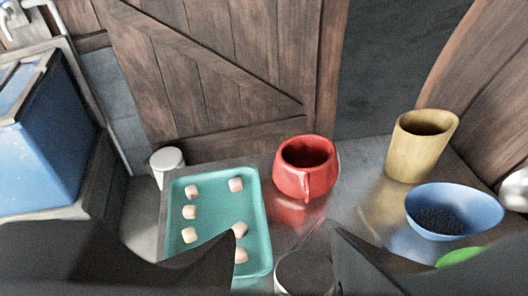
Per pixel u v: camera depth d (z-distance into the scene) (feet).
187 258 0.334
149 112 5.567
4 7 4.421
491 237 1.671
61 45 4.723
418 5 8.170
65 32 4.696
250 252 1.940
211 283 0.369
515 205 1.454
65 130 4.727
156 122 5.714
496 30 1.878
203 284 0.336
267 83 5.102
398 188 1.972
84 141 5.268
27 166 4.213
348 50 7.912
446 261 1.443
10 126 3.698
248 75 4.982
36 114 4.072
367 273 0.299
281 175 2.023
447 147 2.068
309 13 4.335
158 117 5.638
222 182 2.340
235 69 4.914
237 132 5.771
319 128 5.858
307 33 4.528
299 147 2.163
